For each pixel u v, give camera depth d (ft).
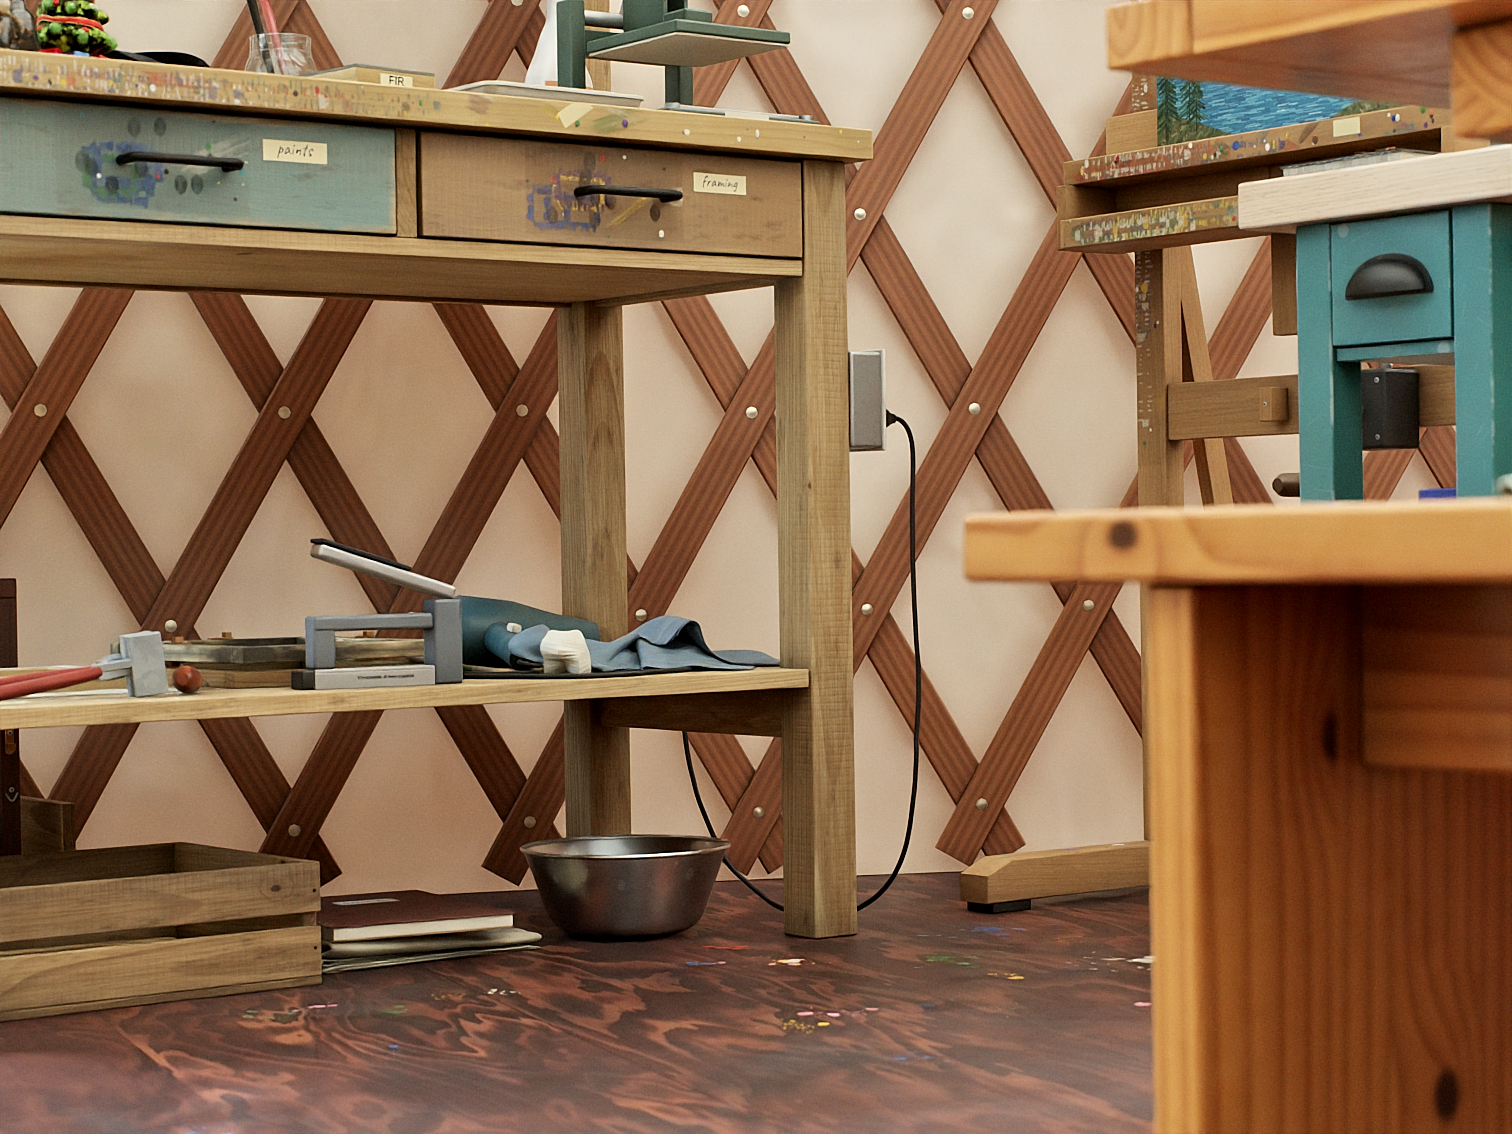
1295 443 13.243
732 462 12.735
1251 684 4.599
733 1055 8.415
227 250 9.592
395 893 11.171
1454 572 4.062
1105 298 13.157
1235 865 4.575
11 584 11.014
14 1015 9.257
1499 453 8.799
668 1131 7.329
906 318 12.929
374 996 9.647
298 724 12.326
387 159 9.787
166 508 12.129
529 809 12.509
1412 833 4.824
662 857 10.770
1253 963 4.598
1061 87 13.128
